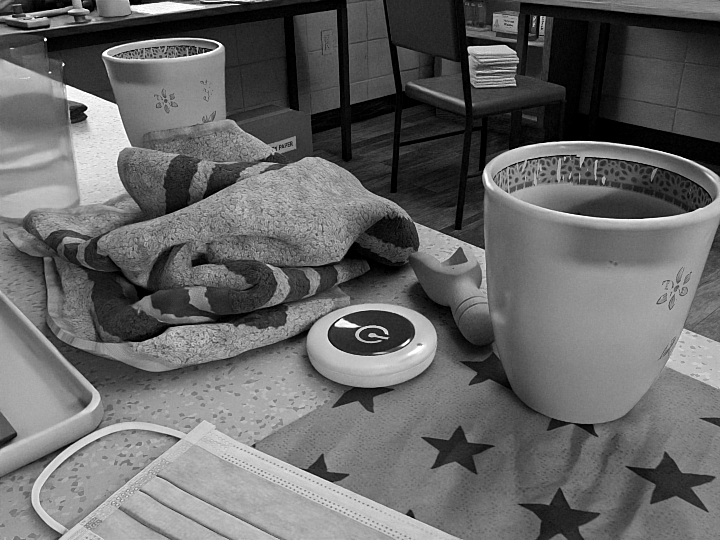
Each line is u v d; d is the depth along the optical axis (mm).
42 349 330
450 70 3934
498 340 281
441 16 2354
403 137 3681
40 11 2449
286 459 270
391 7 2594
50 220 408
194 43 540
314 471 264
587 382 259
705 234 233
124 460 272
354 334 327
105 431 284
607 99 3495
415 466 265
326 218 351
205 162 409
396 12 2578
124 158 417
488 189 252
